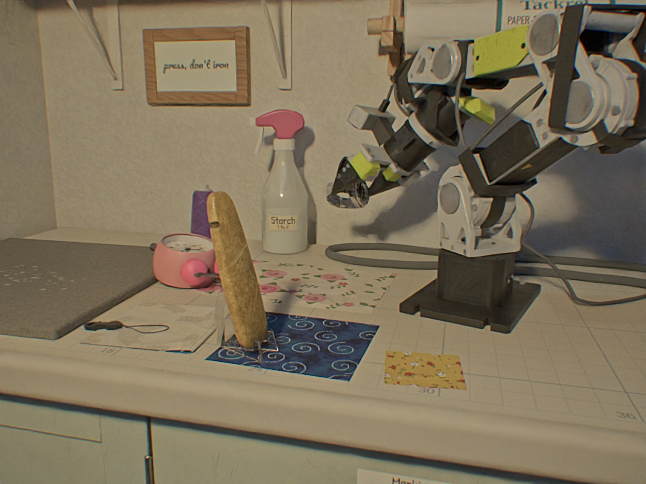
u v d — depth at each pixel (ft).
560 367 1.686
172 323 1.993
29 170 3.497
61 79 3.537
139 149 3.503
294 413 1.510
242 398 1.545
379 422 1.453
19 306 2.045
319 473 1.681
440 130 2.327
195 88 3.283
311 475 1.689
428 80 2.226
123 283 2.335
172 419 1.773
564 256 3.010
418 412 1.440
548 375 1.632
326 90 3.142
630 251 2.924
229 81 3.223
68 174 3.666
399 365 1.687
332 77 3.119
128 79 3.425
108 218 3.660
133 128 3.484
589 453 1.334
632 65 1.578
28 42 3.424
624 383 1.588
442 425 1.417
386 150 2.449
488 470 1.546
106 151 3.563
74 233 3.490
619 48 1.731
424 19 2.593
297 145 3.248
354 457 1.640
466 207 2.099
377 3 2.982
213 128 3.354
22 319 1.917
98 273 2.477
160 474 1.829
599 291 2.431
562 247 3.003
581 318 2.100
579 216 2.950
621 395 1.519
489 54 1.942
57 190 3.712
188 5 3.238
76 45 3.464
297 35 3.120
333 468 1.665
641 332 1.969
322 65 3.120
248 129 3.301
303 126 2.964
